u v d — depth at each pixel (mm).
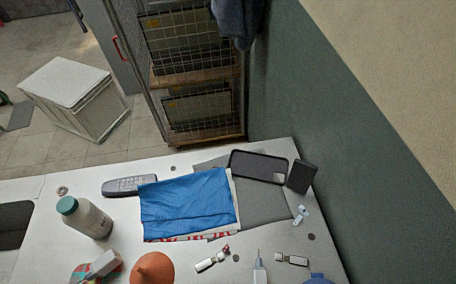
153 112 1486
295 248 536
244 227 572
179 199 618
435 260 285
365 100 369
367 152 383
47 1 3328
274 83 856
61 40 2995
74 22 3258
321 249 530
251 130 1552
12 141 2035
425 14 251
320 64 495
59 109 1736
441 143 255
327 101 489
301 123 652
